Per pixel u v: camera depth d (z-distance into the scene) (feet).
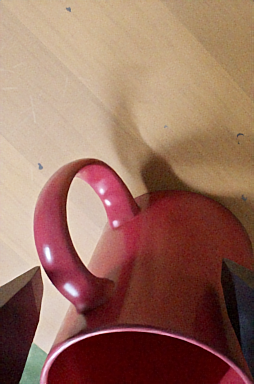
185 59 0.658
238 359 0.485
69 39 0.676
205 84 0.669
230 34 0.630
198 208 0.704
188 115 0.695
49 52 0.691
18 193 0.816
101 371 0.699
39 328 0.959
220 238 0.657
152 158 0.738
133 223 0.682
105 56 0.678
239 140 0.697
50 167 0.780
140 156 0.740
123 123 0.720
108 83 0.696
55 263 0.518
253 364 0.451
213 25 0.629
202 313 0.508
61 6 0.656
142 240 0.628
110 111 0.715
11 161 0.789
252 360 0.453
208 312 0.514
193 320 0.494
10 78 0.721
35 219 0.548
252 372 0.456
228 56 0.644
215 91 0.671
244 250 0.692
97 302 0.531
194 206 0.706
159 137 0.720
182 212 0.685
